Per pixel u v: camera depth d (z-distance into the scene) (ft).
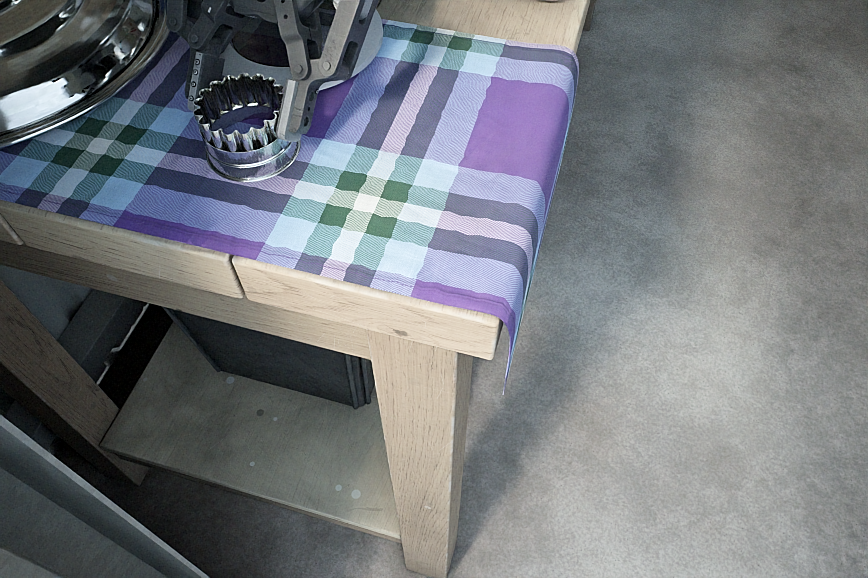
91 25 1.630
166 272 1.453
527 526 3.791
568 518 3.815
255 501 3.884
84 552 1.895
